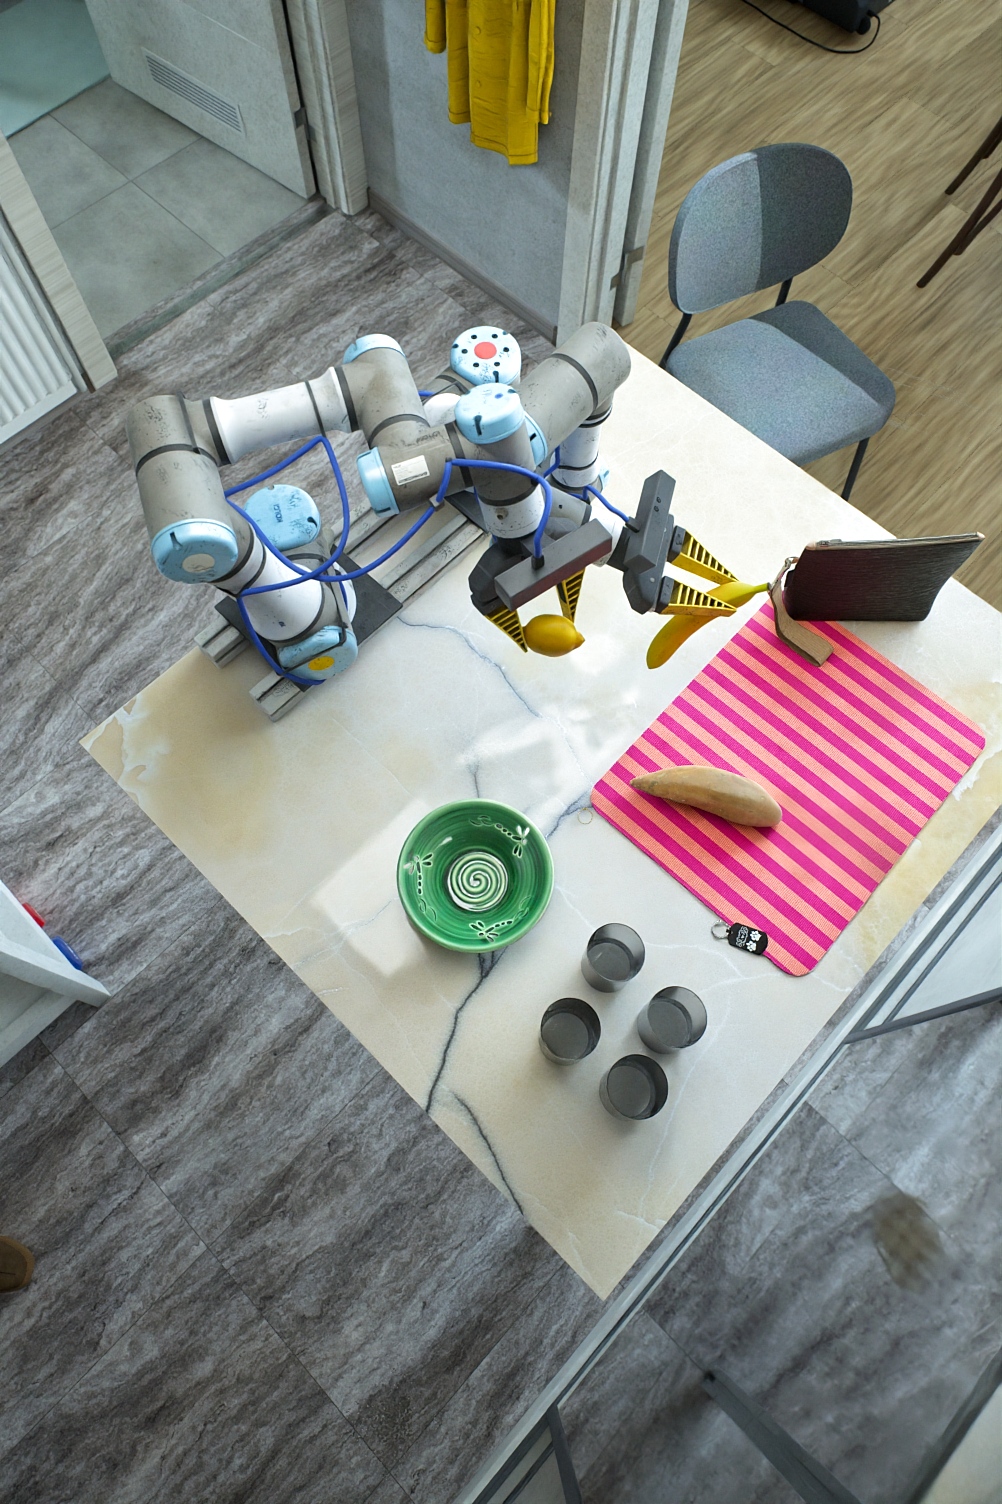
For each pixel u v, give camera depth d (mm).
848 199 1960
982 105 3130
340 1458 1721
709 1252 1587
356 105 2637
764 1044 1146
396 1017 1151
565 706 1310
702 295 2004
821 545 1226
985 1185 941
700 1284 1493
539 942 1188
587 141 2127
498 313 2759
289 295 2773
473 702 1311
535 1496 1537
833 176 1925
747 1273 1343
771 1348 1078
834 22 3236
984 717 1313
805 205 1955
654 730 1295
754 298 2795
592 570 1393
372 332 2725
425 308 2762
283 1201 1877
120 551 2437
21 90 3079
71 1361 1771
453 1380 1769
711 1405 1098
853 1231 1135
